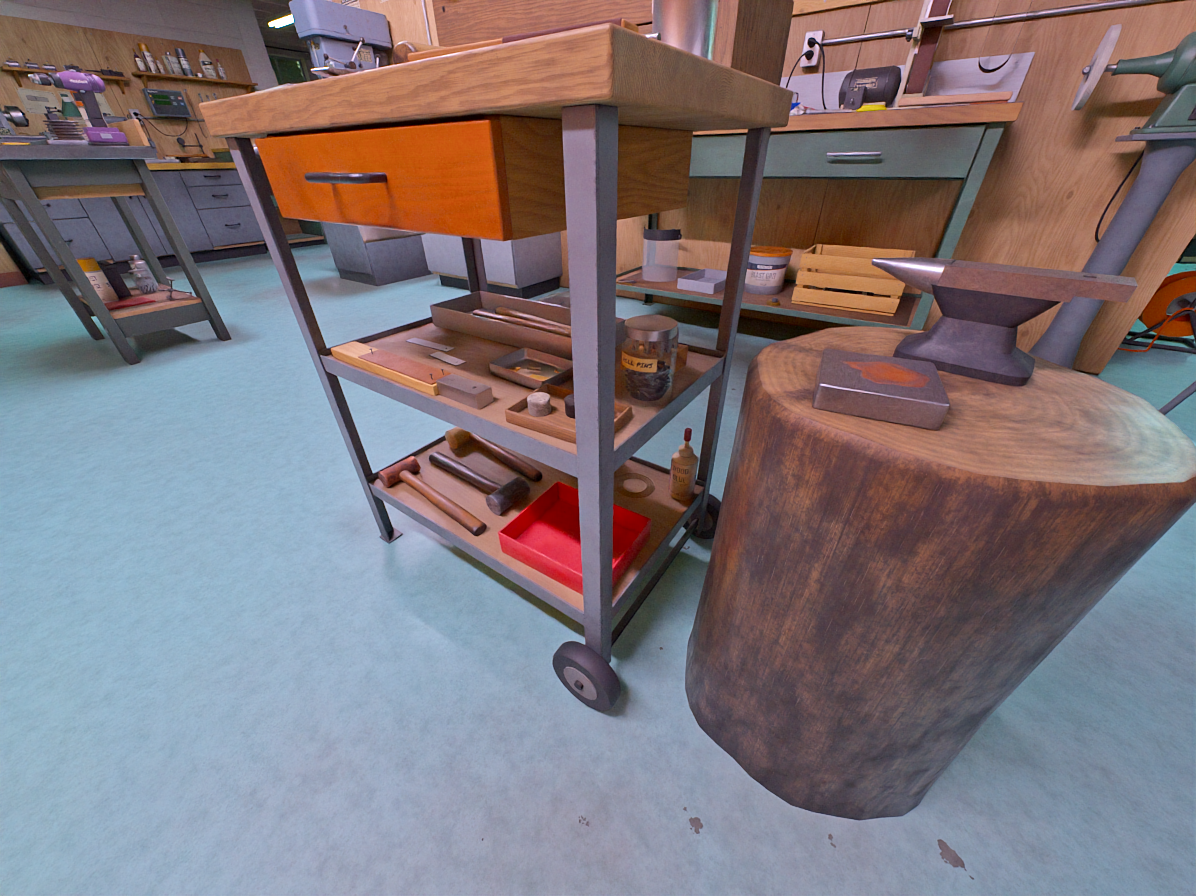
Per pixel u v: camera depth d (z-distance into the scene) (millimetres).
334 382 868
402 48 429
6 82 3368
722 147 1741
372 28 2876
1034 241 1735
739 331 2333
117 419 1609
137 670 806
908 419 375
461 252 2924
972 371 455
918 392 376
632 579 739
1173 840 588
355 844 596
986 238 1809
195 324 2562
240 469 1334
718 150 1754
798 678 515
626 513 834
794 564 456
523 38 343
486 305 1064
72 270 1820
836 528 405
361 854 587
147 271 2247
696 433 1474
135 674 799
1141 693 748
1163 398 1639
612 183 361
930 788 640
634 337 594
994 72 1590
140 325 2052
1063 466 326
